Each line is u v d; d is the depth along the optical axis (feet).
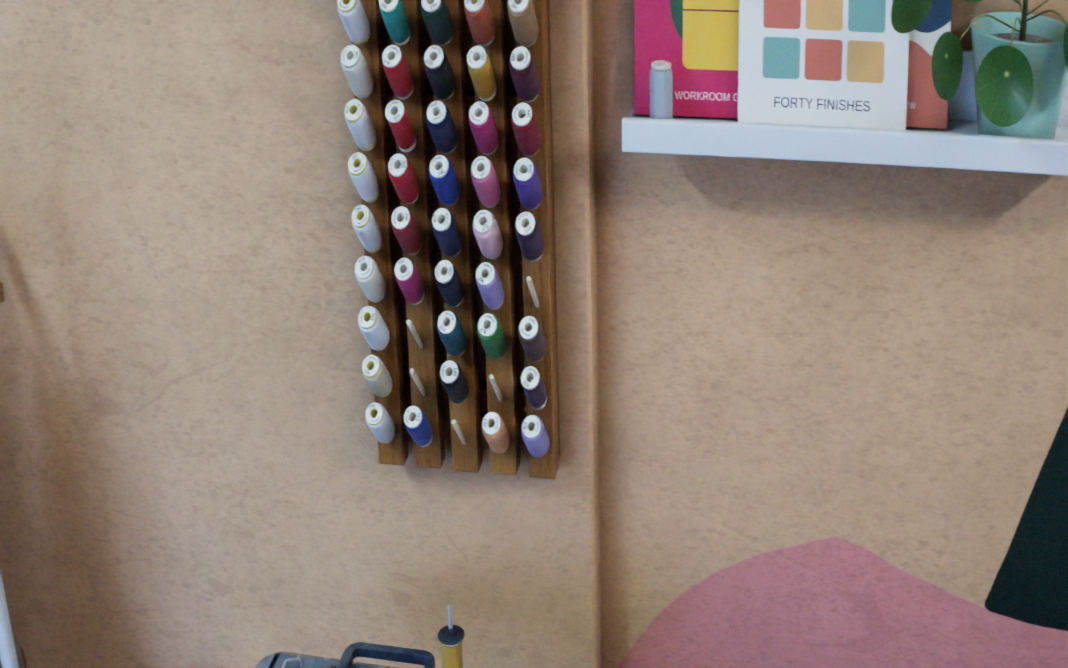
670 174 5.166
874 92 4.697
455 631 4.735
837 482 5.409
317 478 5.763
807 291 5.187
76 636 6.384
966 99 4.781
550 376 5.201
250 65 5.233
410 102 4.978
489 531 5.652
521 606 5.734
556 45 4.937
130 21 5.288
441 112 4.789
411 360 5.314
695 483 5.553
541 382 5.067
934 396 5.200
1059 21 4.549
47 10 5.356
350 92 5.175
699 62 4.859
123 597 6.231
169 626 6.219
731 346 5.329
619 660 5.907
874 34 4.657
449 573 5.763
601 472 5.634
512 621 5.768
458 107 4.943
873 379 5.237
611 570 5.772
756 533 5.562
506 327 5.178
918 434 5.265
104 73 5.387
